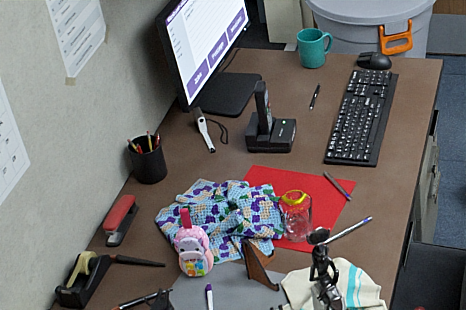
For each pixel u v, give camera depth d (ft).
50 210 6.915
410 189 8.022
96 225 7.660
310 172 8.211
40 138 6.713
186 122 8.804
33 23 6.526
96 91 7.514
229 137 8.617
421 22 12.142
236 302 7.001
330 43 9.593
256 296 7.047
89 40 7.339
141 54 8.313
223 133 8.666
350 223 7.689
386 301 7.009
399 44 12.105
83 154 7.365
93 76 7.448
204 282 7.165
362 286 6.956
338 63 9.591
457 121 12.915
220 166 8.284
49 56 6.765
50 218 6.923
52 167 6.905
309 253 7.416
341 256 7.388
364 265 7.308
